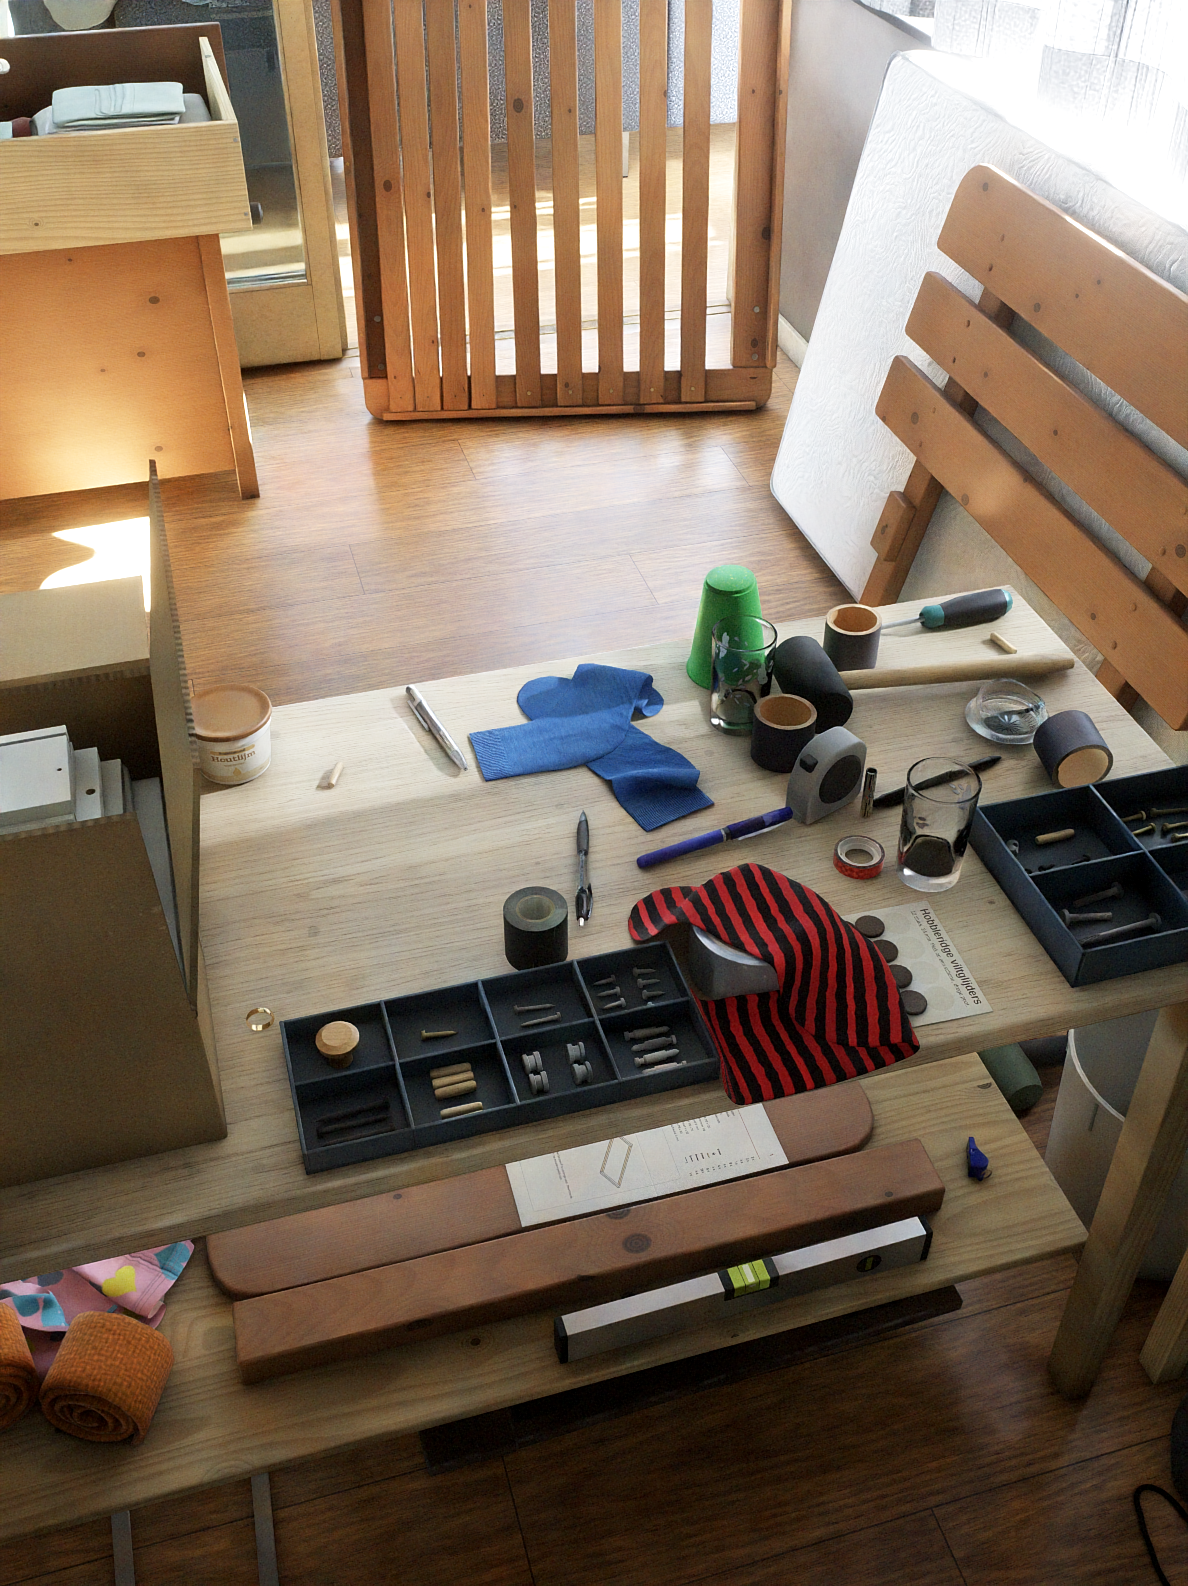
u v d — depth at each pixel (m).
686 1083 1.113
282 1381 1.491
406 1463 1.653
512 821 1.338
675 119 4.652
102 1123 1.034
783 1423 1.689
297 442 3.442
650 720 1.450
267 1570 1.555
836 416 2.914
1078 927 1.235
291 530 3.148
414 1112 1.091
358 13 3.127
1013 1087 1.984
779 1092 1.113
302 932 1.234
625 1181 1.642
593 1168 1.655
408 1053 1.133
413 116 3.206
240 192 2.754
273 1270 1.560
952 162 2.526
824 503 2.969
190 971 0.979
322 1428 1.455
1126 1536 1.596
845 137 3.304
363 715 1.454
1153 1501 1.624
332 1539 1.591
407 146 3.231
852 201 2.843
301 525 3.164
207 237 2.885
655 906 1.254
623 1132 1.106
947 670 1.469
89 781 1.229
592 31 4.424
